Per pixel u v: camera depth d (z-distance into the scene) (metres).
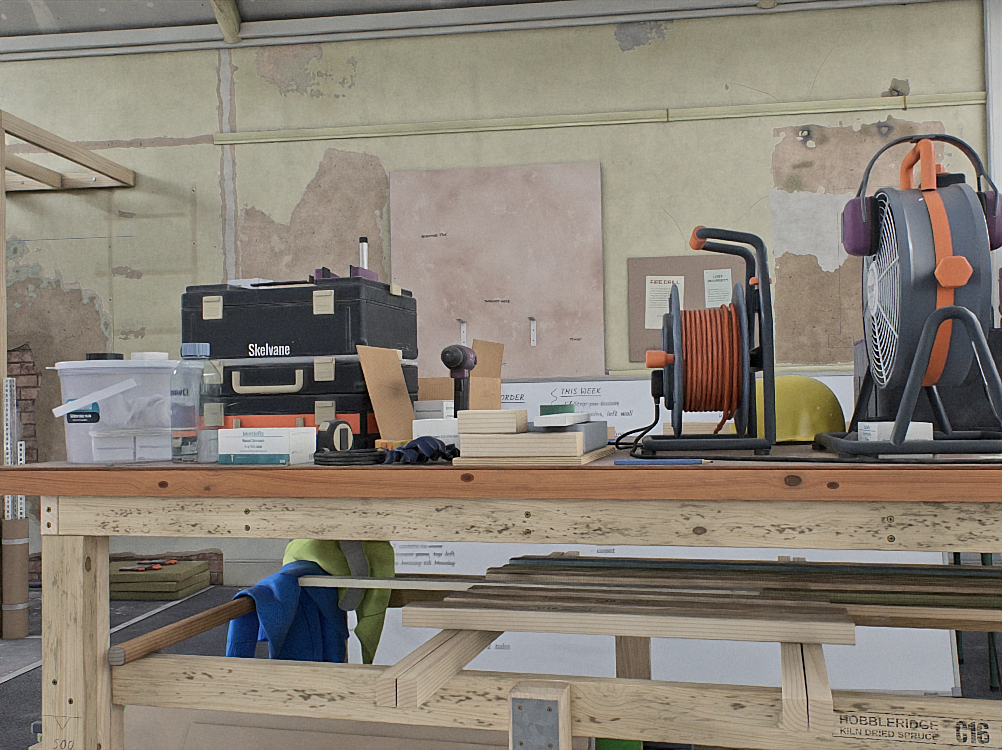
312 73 5.879
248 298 2.145
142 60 6.008
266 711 1.772
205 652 4.276
